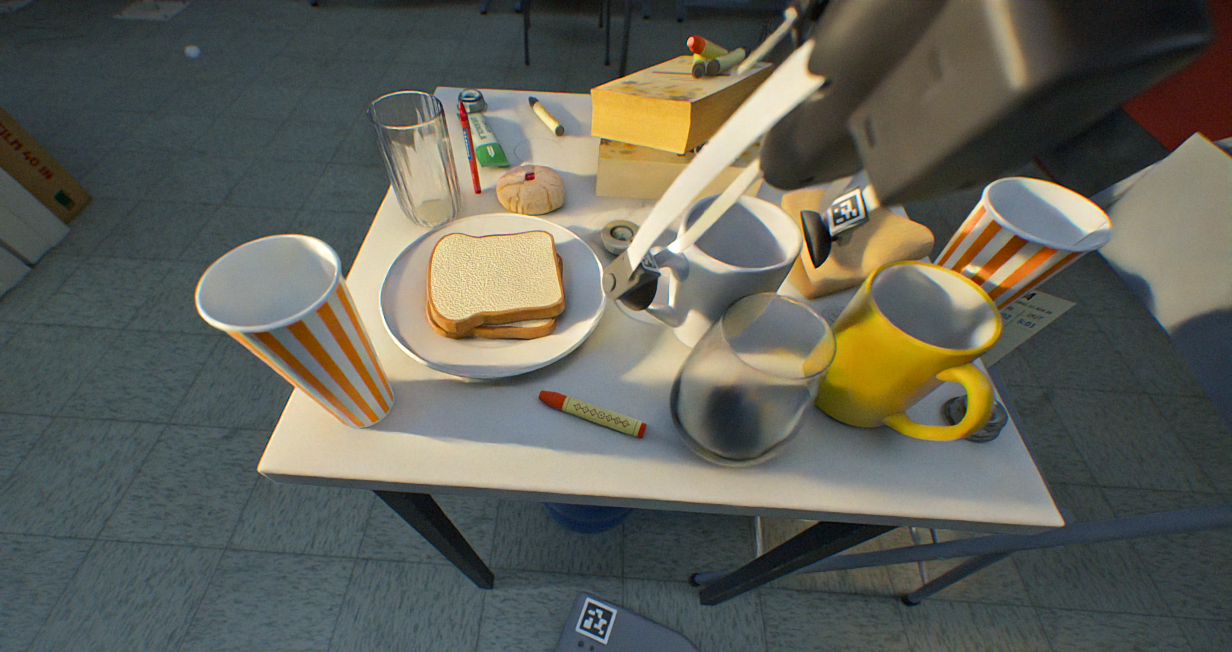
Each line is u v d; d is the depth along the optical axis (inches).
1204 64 53.74
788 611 37.51
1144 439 46.80
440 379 14.06
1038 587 38.88
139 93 80.32
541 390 13.91
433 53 90.84
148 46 90.14
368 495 42.10
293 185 66.96
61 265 57.27
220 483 42.45
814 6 107.77
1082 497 43.30
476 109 22.26
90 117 75.82
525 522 41.04
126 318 52.86
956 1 3.87
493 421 13.31
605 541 40.27
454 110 22.67
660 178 18.41
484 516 41.26
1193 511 16.59
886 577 39.09
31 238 56.58
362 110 78.65
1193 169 19.48
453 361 13.63
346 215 63.52
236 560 38.84
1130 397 49.56
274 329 8.71
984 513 12.10
